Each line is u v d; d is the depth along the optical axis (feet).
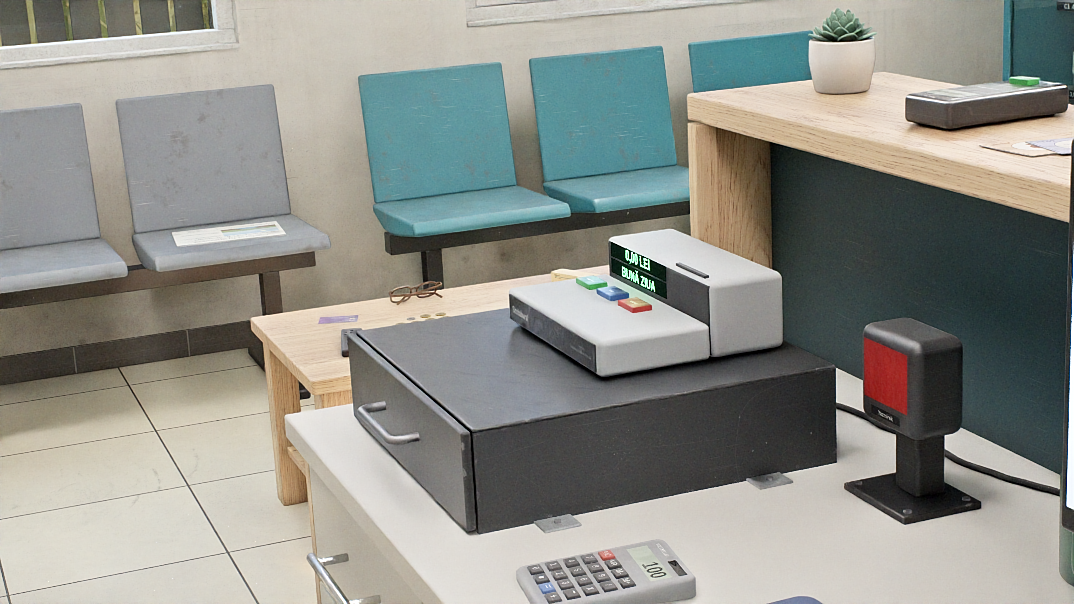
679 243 6.537
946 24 19.180
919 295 6.437
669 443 5.735
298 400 12.583
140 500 13.010
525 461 5.548
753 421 5.841
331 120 16.784
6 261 14.776
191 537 12.238
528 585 5.044
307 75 16.598
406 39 16.889
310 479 6.868
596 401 5.660
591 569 5.086
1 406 15.508
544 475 5.585
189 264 14.599
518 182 17.666
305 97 16.638
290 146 16.688
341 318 12.407
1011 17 16.910
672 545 5.376
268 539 12.126
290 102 16.593
